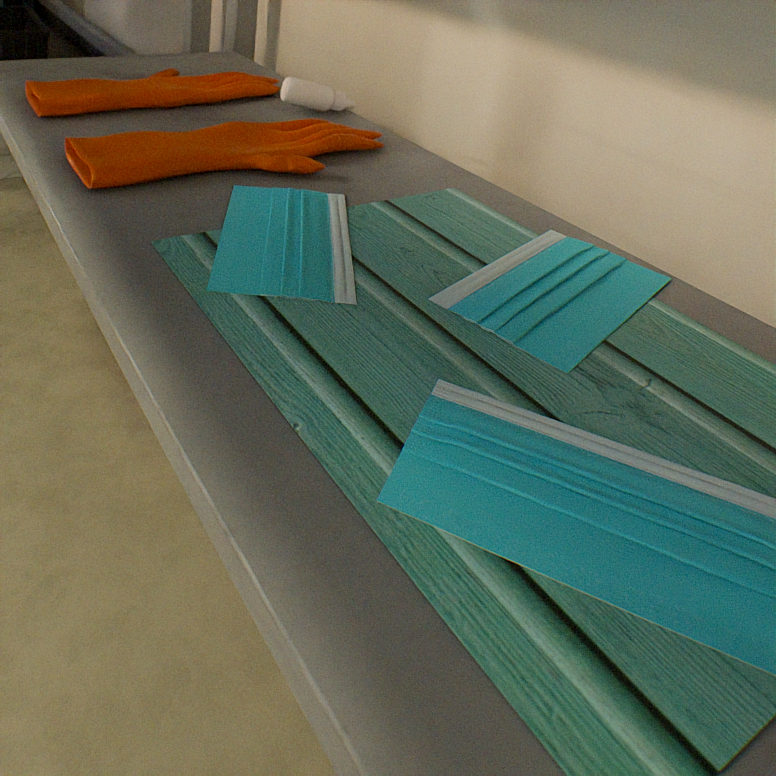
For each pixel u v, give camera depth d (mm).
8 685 480
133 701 477
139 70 985
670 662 238
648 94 625
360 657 235
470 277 492
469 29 813
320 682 226
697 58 583
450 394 371
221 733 462
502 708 222
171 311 430
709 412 370
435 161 723
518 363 403
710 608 257
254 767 444
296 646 238
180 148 643
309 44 1119
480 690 227
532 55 736
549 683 229
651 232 630
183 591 562
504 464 320
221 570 583
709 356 420
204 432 334
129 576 571
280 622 246
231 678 498
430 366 395
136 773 435
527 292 473
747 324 460
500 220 592
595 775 203
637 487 310
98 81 837
